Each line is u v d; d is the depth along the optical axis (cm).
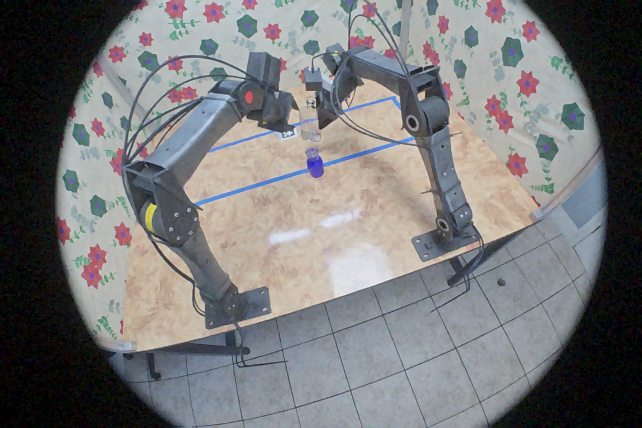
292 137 98.3
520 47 57.2
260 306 62.5
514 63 61.4
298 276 66.9
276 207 80.4
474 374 114.4
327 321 139.2
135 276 71.9
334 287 64.2
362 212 75.6
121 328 62.1
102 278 61.8
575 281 129.5
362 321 137.1
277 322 141.7
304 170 87.9
